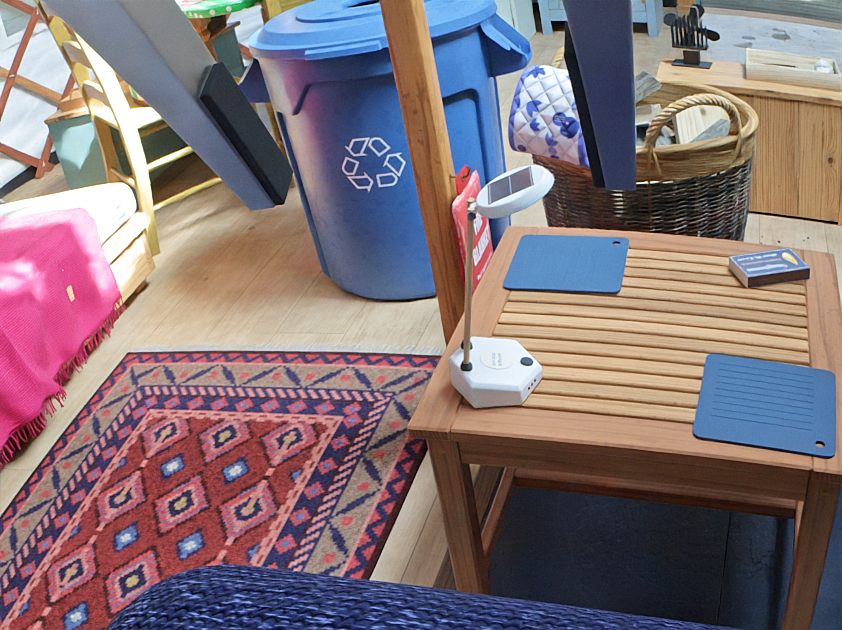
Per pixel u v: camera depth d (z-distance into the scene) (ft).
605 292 4.276
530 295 4.367
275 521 5.781
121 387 7.151
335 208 6.733
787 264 4.163
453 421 3.818
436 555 5.393
